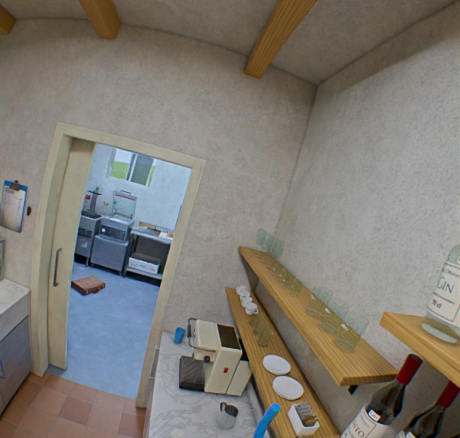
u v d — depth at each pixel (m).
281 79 1.476
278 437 0.559
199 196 1.541
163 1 0.985
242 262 1.660
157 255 4.933
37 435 1.050
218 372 1.161
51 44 1.183
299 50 1.181
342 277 0.869
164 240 4.184
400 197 0.676
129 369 2.185
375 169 0.823
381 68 0.845
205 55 1.379
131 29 1.267
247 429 0.991
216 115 1.464
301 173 1.481
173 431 0.874
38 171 1.346
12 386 1.177
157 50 1.327
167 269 1.587
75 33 1.201
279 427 0.583
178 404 1.049
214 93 1.436
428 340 0.282
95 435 1.311
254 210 1.608
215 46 1.375
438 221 0.517
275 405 0.502
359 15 0.734
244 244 1.639
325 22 0.872
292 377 0.849
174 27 1.242
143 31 1.283
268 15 0.957
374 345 0.616
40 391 1.442
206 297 1.668
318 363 0.832
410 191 0.637
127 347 2.508
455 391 0.252
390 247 0.675
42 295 1.551
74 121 1.332
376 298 0.674
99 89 1.320
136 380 2.073
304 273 1.149
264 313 1.396
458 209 0.458
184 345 1.572
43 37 1.155
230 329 1.351
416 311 0.516
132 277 4.373
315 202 1.226
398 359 0.515
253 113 1.494
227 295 1.552
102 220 4.007
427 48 0.568
